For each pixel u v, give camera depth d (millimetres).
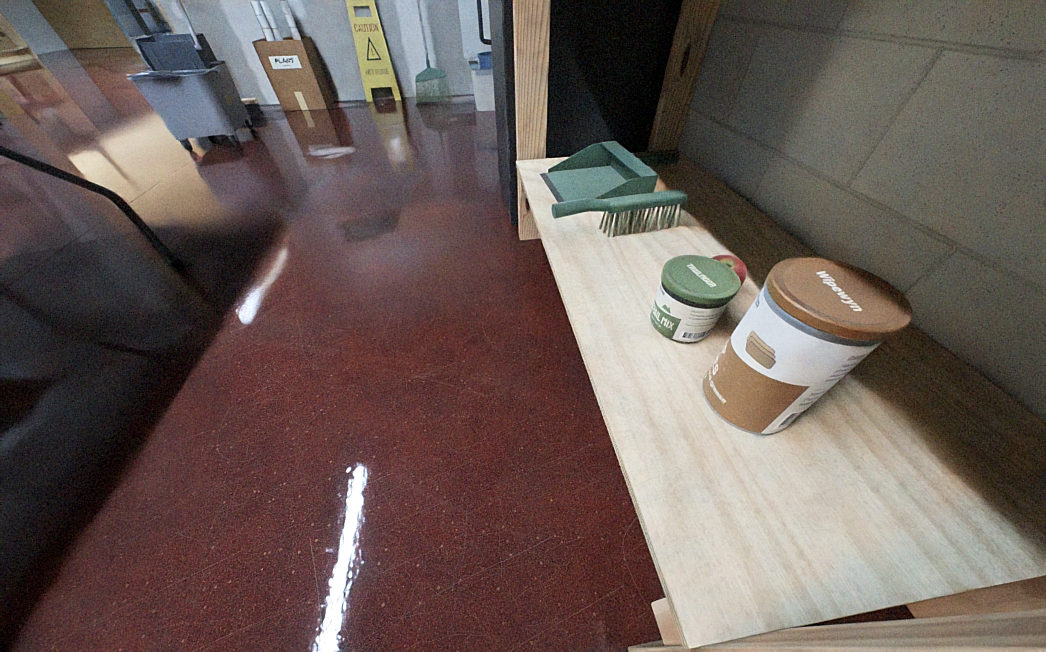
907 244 542
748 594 308
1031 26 401
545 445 711
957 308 493
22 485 670
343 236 1318
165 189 1655
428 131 2239
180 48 1874
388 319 987
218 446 721
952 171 482
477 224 1367
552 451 702
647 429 423
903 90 525
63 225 1415
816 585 312
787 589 310
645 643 493
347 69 2743
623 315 567
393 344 918
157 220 1433
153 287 1111
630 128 1089
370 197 1556
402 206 1488
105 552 588
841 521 348
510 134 1052
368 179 1701
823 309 295
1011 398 445
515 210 1237
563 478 663
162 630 515
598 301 593
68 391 827
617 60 954
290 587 550
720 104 907
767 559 326
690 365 491
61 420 771
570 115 1038
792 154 719
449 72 2850
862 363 489
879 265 584
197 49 1886
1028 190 417
